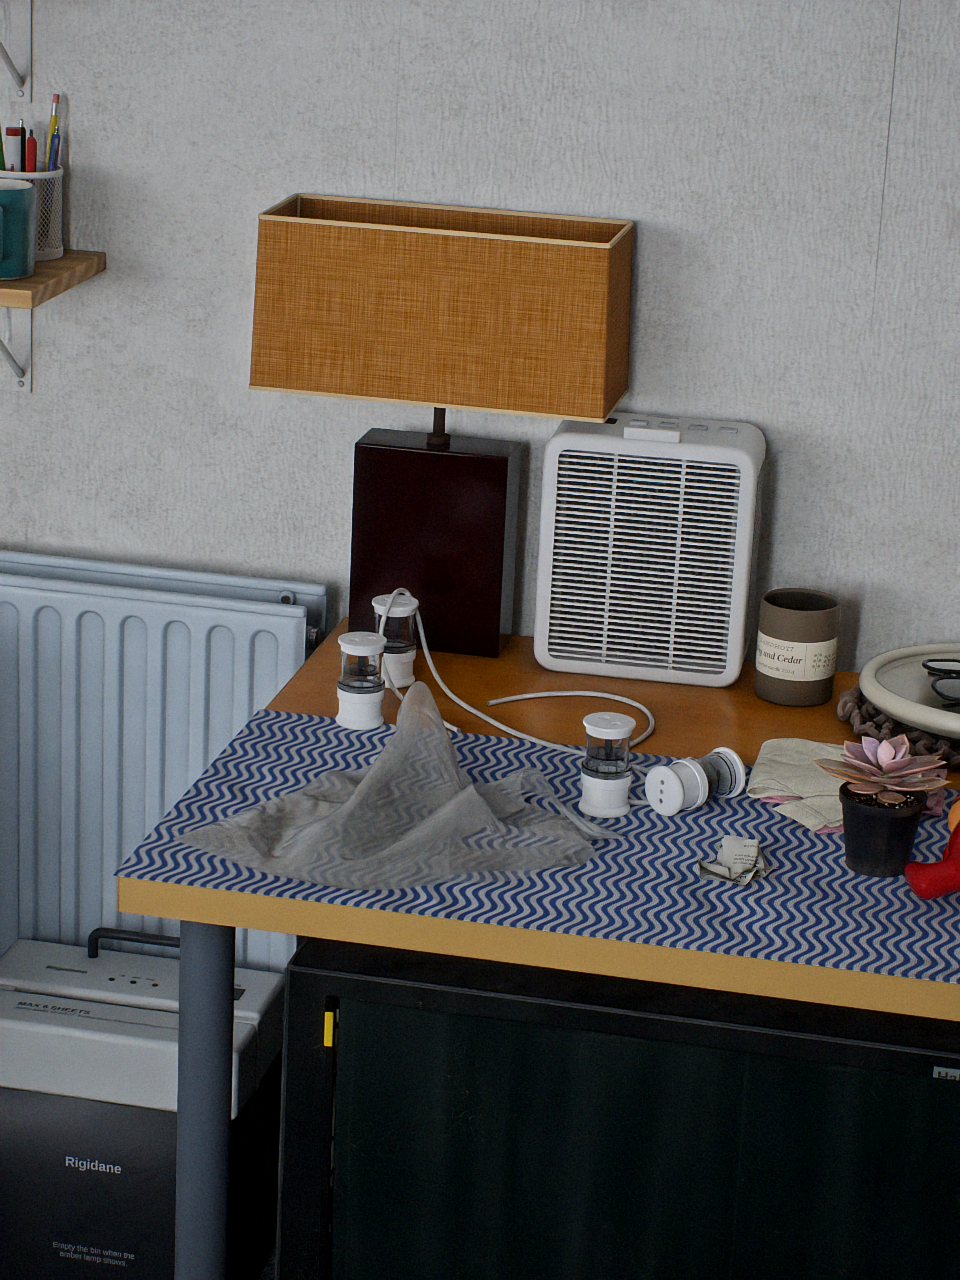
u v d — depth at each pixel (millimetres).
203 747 3306
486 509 3195
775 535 3269
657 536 3176
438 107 3209
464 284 3087
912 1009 2495
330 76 3225
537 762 2936
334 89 3228
